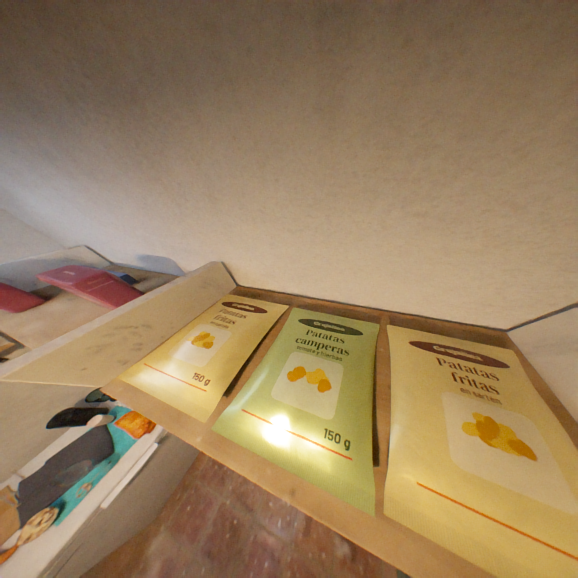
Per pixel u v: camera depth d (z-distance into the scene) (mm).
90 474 734
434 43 116
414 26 113
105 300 354
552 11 97
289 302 430
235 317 337
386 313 377
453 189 177
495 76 119
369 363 250
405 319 358
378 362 278
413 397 203
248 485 1115
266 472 179
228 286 479
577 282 216
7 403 730
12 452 780
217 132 200
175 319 353
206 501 1068
